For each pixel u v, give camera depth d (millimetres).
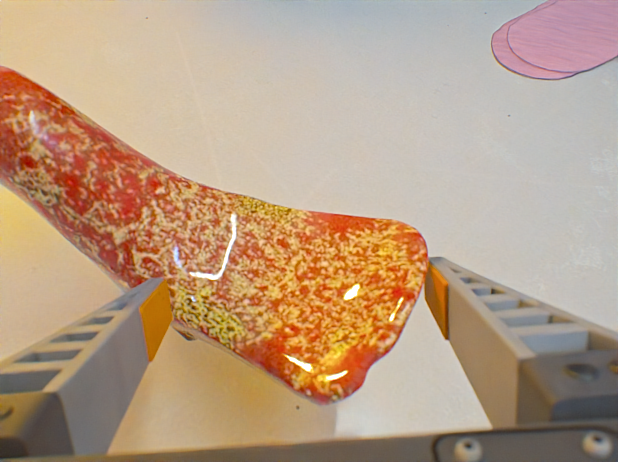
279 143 293
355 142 298
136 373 123
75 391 92
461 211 274
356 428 206
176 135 292
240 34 350
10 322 221
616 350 84
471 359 112
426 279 147
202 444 198
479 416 212
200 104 307
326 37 355
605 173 298
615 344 88
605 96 340
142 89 312
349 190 277
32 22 343
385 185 281
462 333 118
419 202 275
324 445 65
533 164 298
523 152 303
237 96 314
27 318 223
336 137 299
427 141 303
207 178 275
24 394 86
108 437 104
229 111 306
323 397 127
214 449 67
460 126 312
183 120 299
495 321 100
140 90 311
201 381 212
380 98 322
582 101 335
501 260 257
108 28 345
